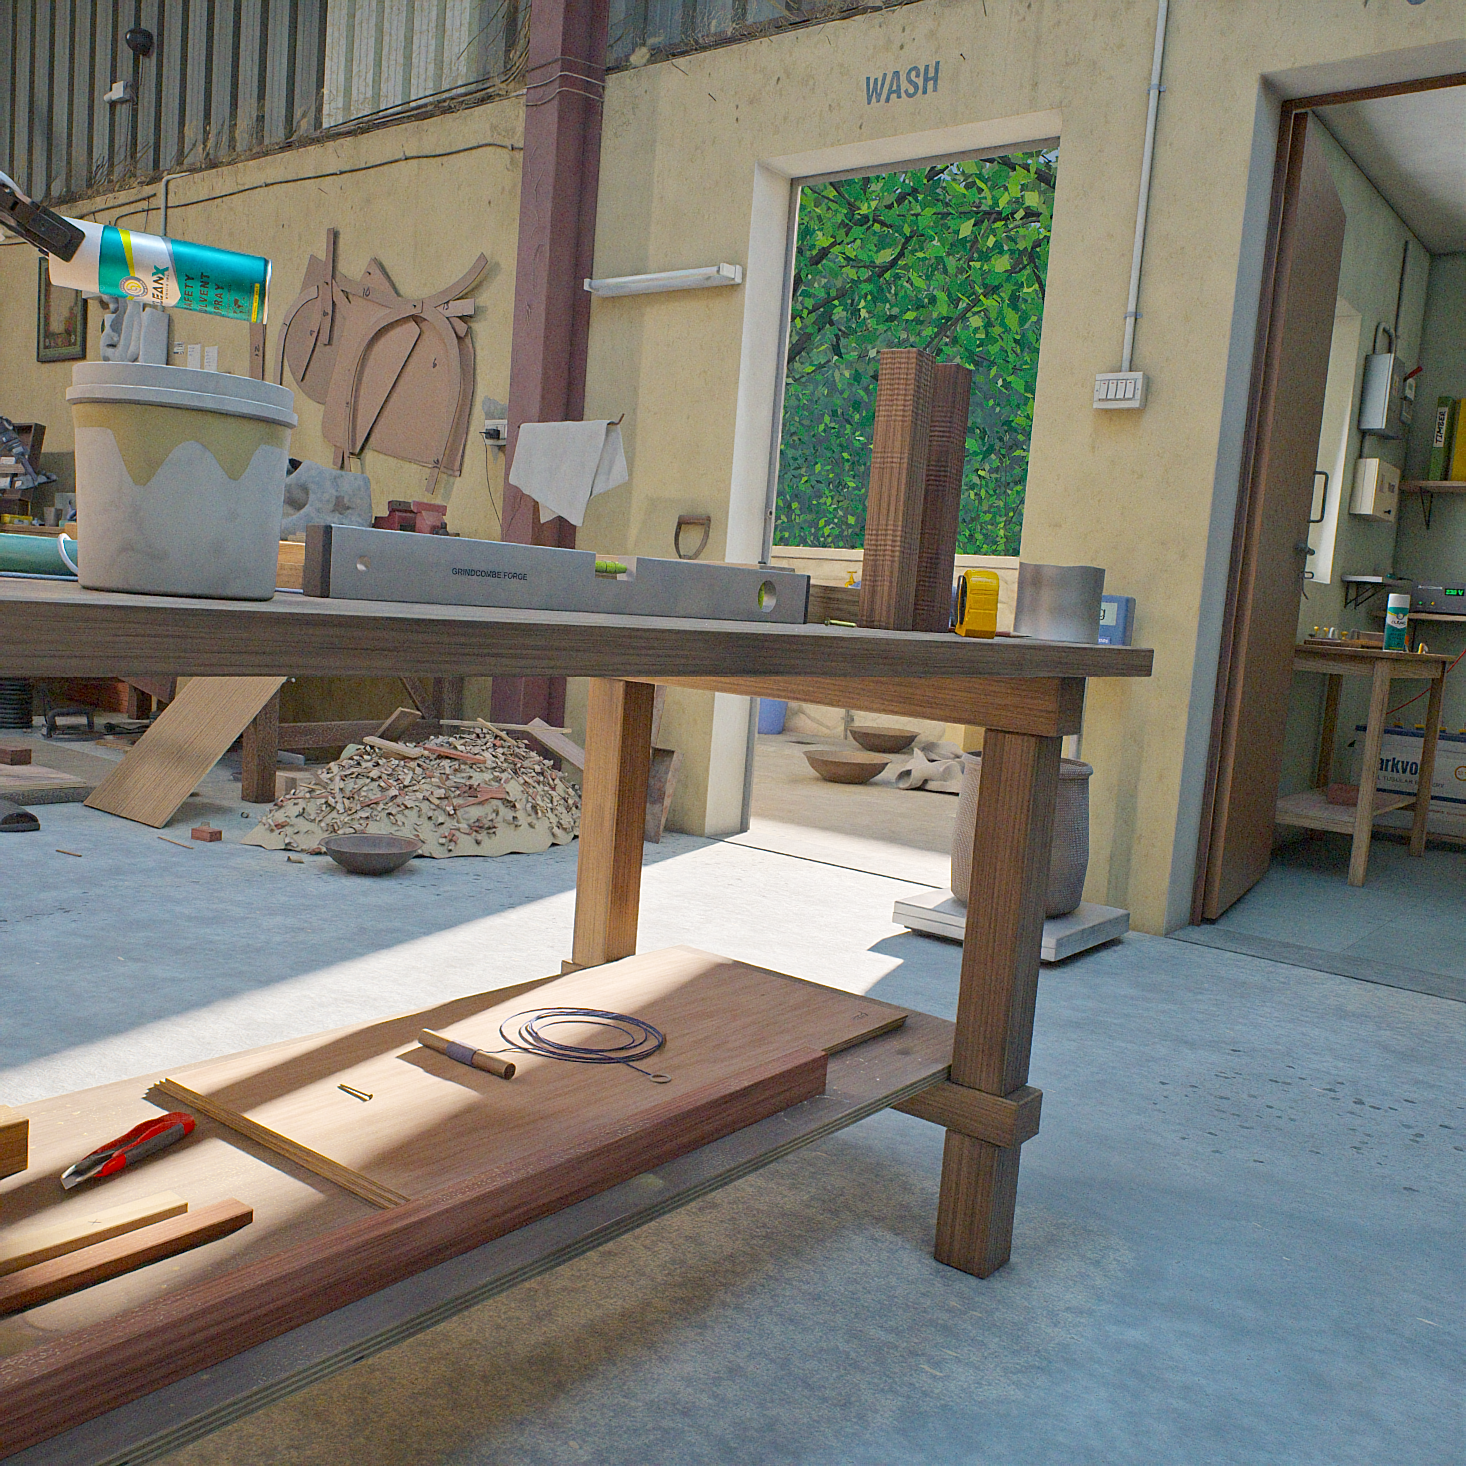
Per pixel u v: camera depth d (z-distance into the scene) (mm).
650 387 4401
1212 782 3513
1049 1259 1645
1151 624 3406
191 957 2611
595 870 1942
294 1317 943
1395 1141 2127
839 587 1574
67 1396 814
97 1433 817
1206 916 3598
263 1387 879
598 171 4503
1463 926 3841
